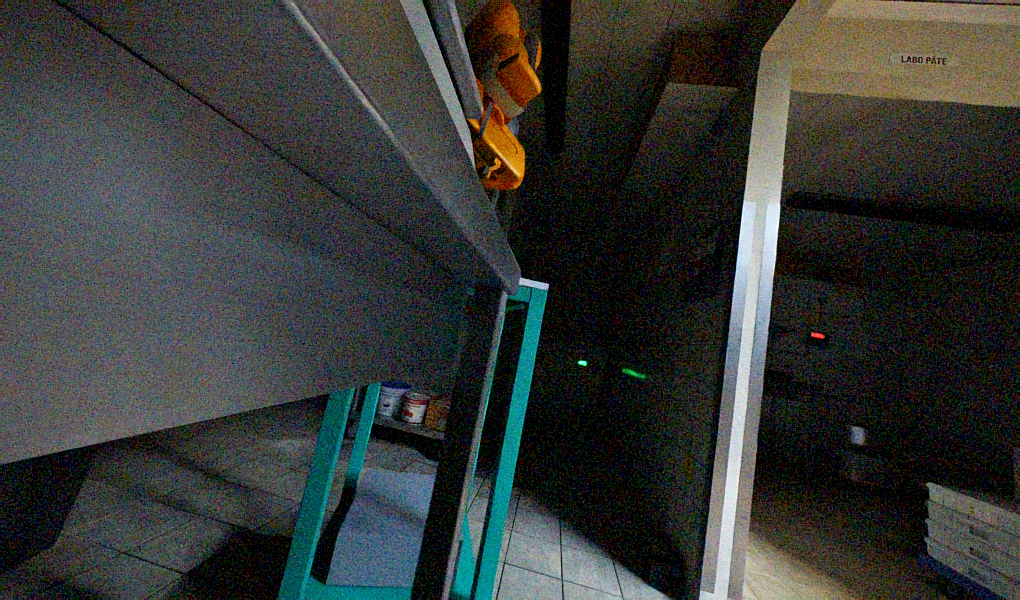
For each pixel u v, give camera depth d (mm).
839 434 3232
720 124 1583
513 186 941
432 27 200
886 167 2283
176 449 1493
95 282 95
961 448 3260
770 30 1295
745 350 1186
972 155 2037
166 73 101
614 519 1628
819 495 2669
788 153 2328
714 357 1277
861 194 2625
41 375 88
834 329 3949
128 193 99
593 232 4467
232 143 125
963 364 3360
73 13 83
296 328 172
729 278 1265
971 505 1428
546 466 2155
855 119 1941
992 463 3021
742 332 1196
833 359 3904
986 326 3233
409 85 117
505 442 688
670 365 1728
